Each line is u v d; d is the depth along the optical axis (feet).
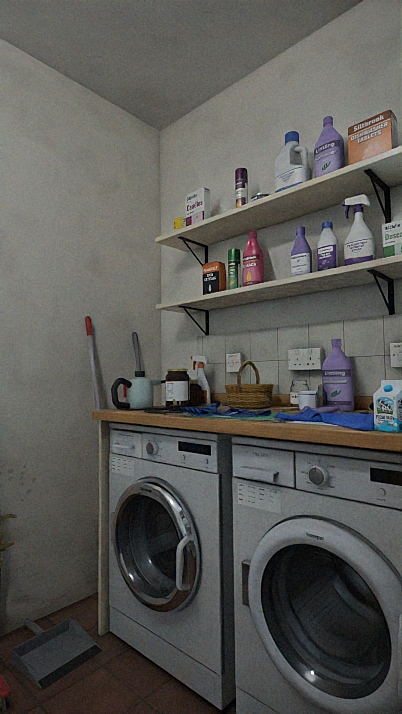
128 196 7.236
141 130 7.530
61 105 6.345
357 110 5.206
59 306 6.168
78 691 4.364
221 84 6.645
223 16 5.400
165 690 4.363
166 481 4.660
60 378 6.128
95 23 5.482
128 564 4.926
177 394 5.684
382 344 4.875
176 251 7.451
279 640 3.482
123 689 4.384
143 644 4.855
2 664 4.796
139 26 5.537
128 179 7.253
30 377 5.792
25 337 5.765
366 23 5.162
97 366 6.611
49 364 6.009
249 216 5.679
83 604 6.060
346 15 5.348
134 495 4.826
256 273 5.621
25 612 5.594
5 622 5.397
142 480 4.810
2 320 5.543
